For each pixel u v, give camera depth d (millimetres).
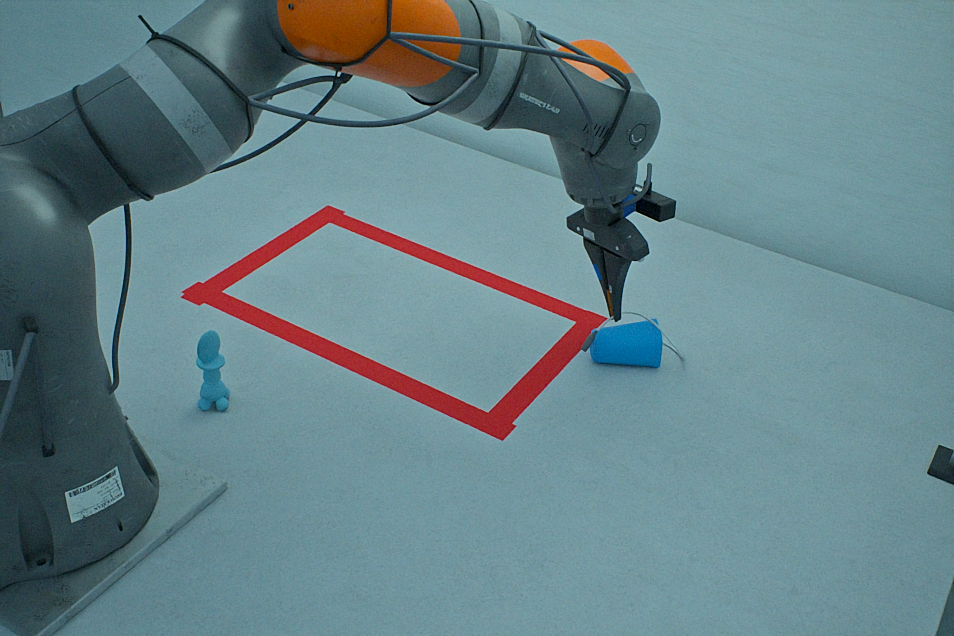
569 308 1751
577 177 1423
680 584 1298
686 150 1998
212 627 1199
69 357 1100
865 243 1908
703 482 1444
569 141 1321
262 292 1723
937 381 1665
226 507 1344
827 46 1783
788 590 1304
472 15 1205
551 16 2011
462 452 1455
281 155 2101
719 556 1339
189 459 1407
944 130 1753
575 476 1434
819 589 1309
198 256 1793
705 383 1618
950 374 1683
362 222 1921
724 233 2039
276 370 1567
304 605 1231
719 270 1880
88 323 1102
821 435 1541
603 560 1318
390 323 1681
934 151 1776
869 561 1353
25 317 1035
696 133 1972
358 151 2140
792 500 1429
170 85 1074
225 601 1228
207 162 1120
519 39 1254
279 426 1470
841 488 1455
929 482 1479
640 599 1274
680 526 1375
